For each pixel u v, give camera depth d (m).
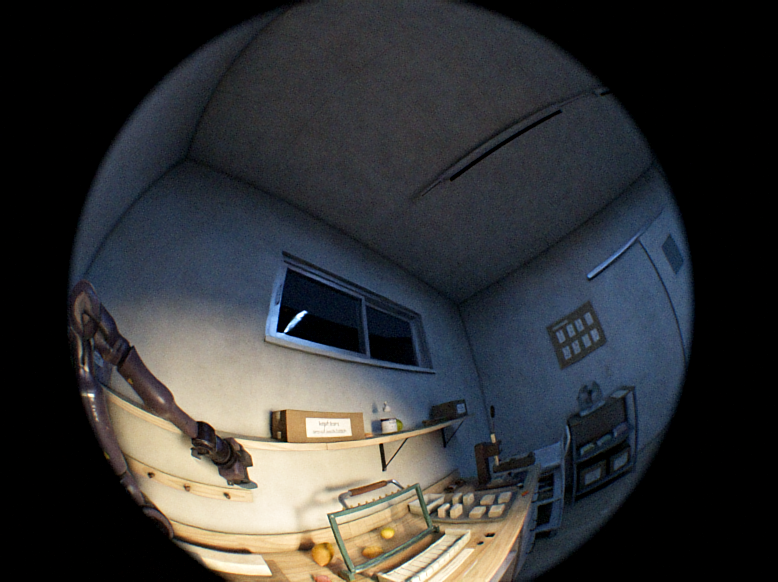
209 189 0.748
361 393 0.946
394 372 1.184
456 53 0.394
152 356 0.344
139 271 0.364
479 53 0.350
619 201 0.932
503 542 0.200
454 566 0.159
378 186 1.218
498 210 1.416
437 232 1.601
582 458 0.678
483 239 1.693
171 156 0.450
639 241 0.740
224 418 0.468
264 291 0.827
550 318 1.653
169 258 0.500
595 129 0.446
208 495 0.242
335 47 0.372
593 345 1.179
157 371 0.342
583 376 1.184
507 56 0.294
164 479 0.148
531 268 1.952
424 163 1.092
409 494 0.766
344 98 0.684
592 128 0.460
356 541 0.397
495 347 2.059
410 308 1.675
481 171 1.126
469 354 2.175
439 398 1.374
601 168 0.765
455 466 1.112
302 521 0.401
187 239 0.591
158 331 0.394
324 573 0.162
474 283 2.261
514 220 1.501
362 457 0.752
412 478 0.844
